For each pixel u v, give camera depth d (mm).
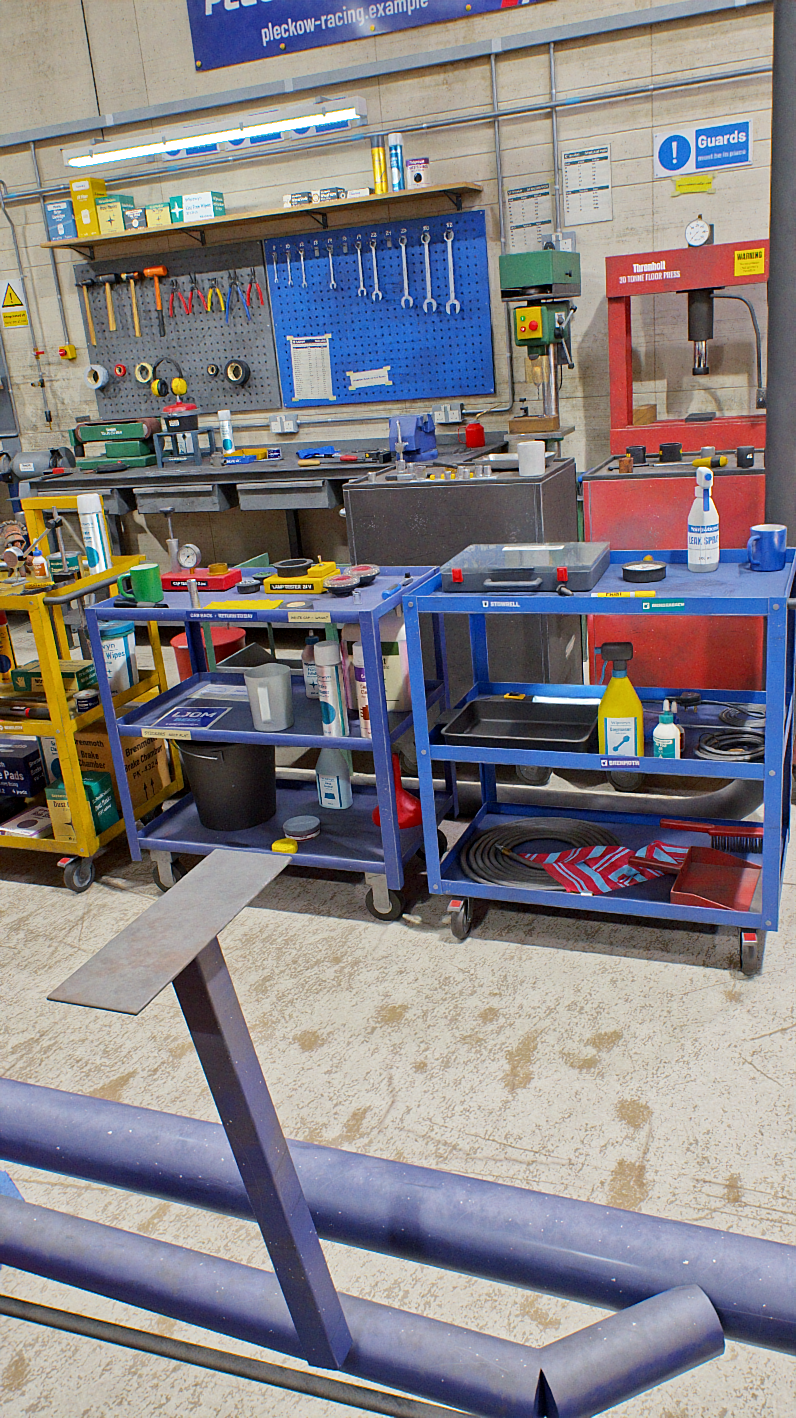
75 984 497
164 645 5761
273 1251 604
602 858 2738
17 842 3177
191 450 5797
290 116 4688
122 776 2961
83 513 3084
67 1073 2370
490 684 2982
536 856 2821
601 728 2452
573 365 4639
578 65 4635
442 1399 626
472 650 2940
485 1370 618
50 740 3471
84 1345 1712
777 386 2654
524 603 2368
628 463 3144
